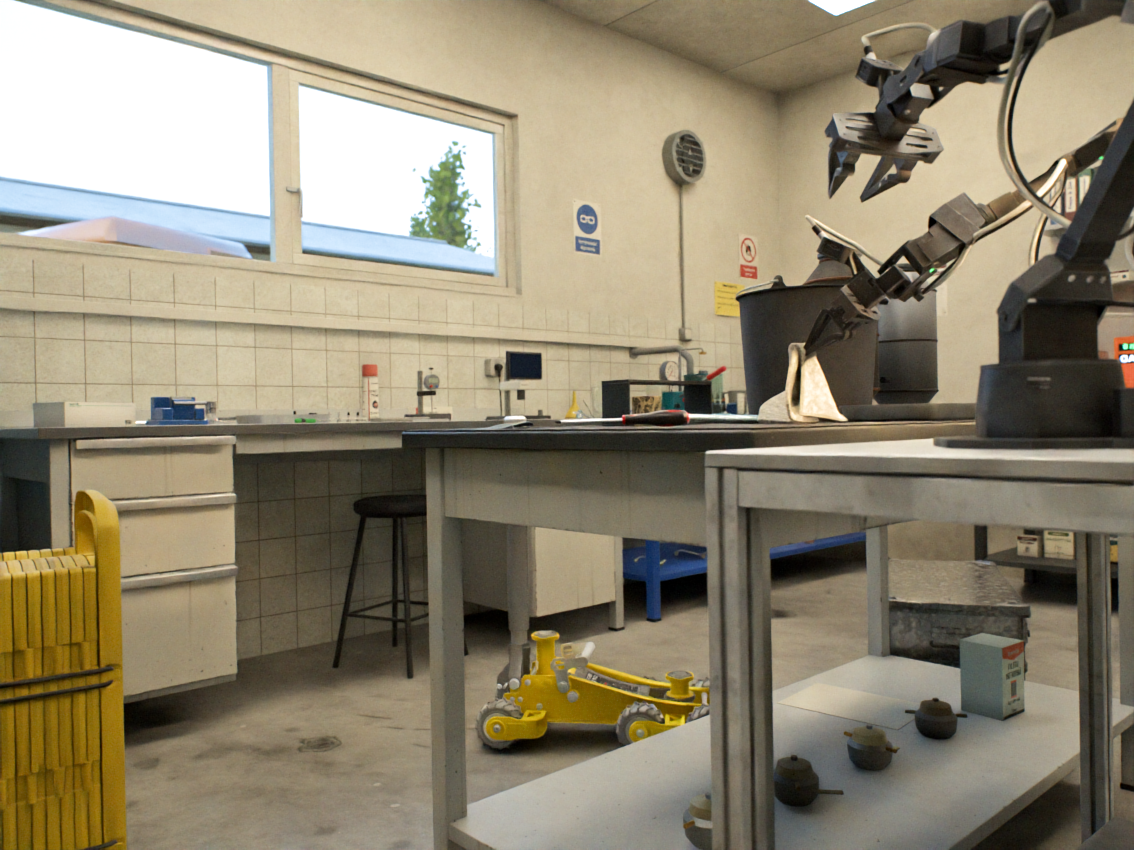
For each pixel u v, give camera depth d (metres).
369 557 3.795
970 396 4.956
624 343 4.821
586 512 1.277
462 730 1.562
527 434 1.312
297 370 3.584
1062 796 2.066
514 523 1.399
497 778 2.232
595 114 4.728
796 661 3.248
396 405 3.891
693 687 2.557
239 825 1.996
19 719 1.172
